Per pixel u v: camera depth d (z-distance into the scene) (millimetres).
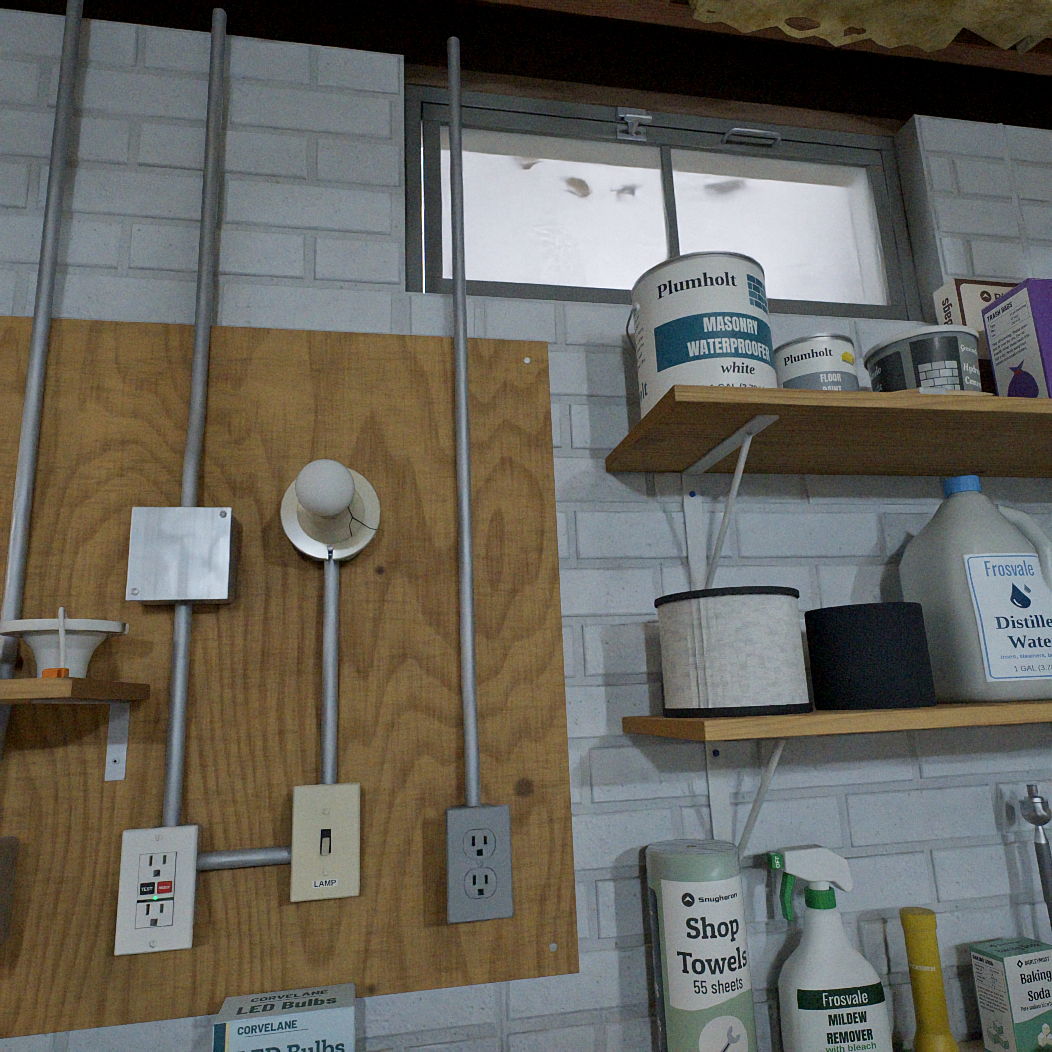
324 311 1031
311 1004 780
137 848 770
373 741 902
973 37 1236
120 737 851
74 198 1002
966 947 1002
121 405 934
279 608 916
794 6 1163
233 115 1071
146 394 942
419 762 906
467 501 970
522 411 1030
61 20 1054
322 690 882
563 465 1046
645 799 969
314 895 806
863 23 1190
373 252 1064
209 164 1005
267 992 825
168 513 863
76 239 990
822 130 1339
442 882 882
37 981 790
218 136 1022
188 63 1075
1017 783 1068
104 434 923
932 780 1049
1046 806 1001
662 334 925
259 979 827
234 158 1056
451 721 924
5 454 897
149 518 858
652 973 922
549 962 884
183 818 847
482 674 943
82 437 917
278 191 1058
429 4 1367
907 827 1023
